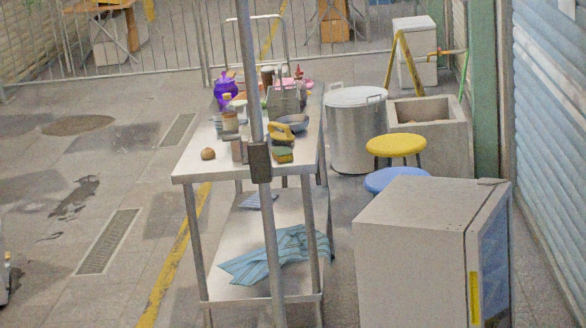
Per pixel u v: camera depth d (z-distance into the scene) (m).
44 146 7.493
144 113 8.197
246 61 2.854
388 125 5.494
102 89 9.326
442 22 8.547
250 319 4.265
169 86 9.139
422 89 7.725
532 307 4.098
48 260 5.191
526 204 5.099
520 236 4.840
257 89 2.892
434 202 3.172
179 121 7.817
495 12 5.293
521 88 4.921
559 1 3.799
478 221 2.974
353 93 6.170
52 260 5.185
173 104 8.407
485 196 3.177
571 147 3.834
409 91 7.973
